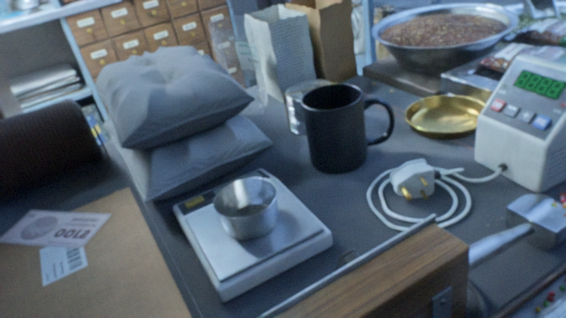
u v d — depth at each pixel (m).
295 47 0.784
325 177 0.594
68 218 0.608
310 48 0.794
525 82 0.494
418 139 0.633
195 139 0.601
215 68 0.623
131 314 0.443
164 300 0.451
